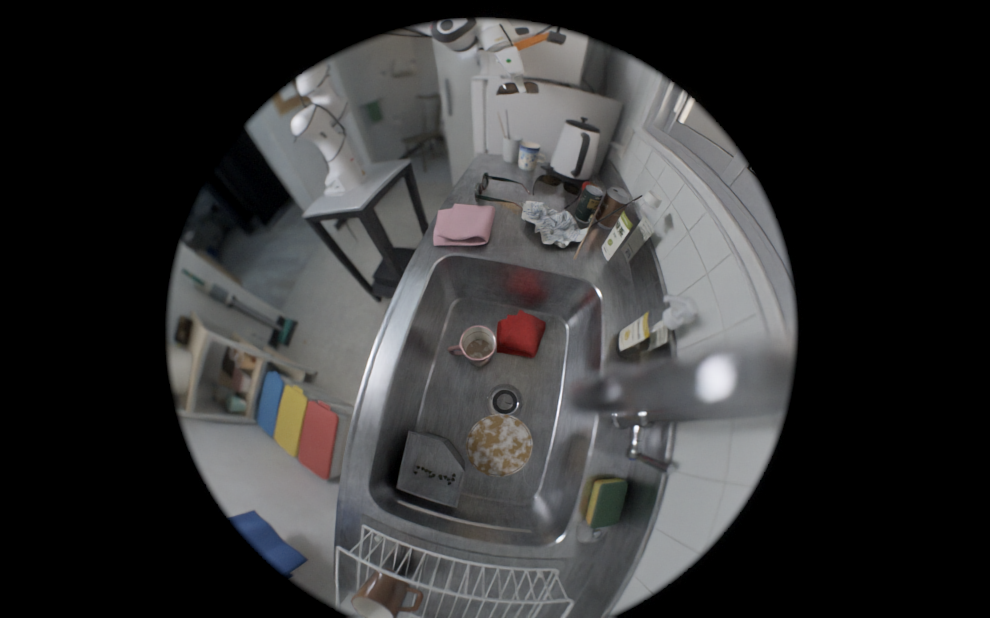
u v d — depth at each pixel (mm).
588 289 427
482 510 346
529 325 528
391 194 1885
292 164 840
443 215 470
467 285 547
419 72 1340
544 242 447
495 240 456
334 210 543
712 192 146
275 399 677
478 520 303
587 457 290
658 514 158
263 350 1080
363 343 1241
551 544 225
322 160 1102
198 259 412
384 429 330
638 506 196
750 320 109
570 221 447
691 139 168
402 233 1601
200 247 1932
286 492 373
